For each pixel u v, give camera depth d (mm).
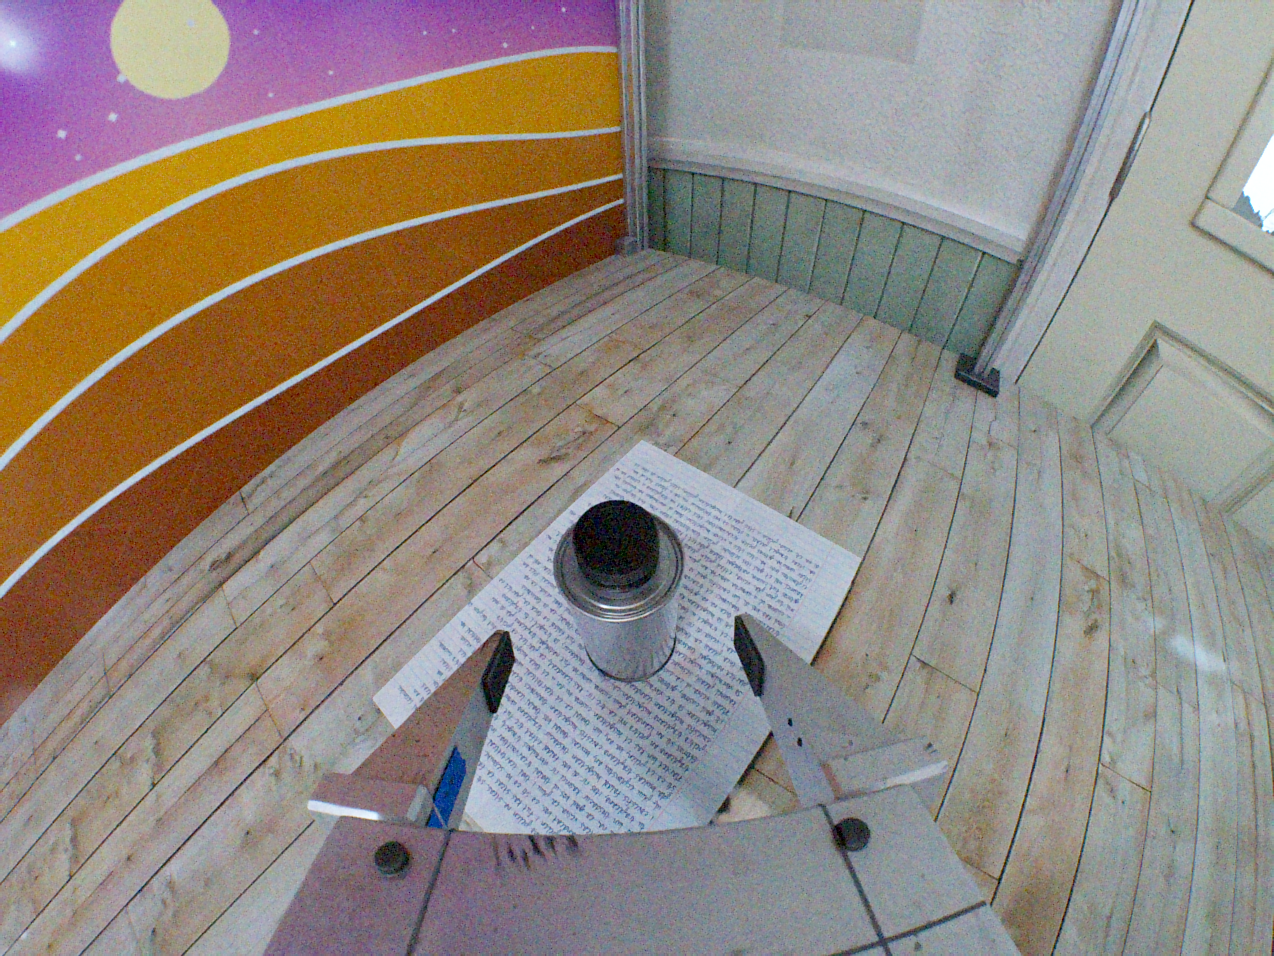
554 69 400
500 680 138
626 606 179
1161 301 320
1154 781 162
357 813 67
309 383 387
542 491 351
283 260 303
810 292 690
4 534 158
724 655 262
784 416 405
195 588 284
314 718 227
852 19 352
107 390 213
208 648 249
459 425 407
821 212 580
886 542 311
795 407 413
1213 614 229
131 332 215
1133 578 268
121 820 150
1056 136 304
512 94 385
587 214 588
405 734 97
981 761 201
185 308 247
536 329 520
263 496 355
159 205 190
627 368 457
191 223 219
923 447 377
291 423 388
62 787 148
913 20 313
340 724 226
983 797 187
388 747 91
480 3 286
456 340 516
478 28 304
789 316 535
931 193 453
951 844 173
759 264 715
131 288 201
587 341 496
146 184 174
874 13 332
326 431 413
